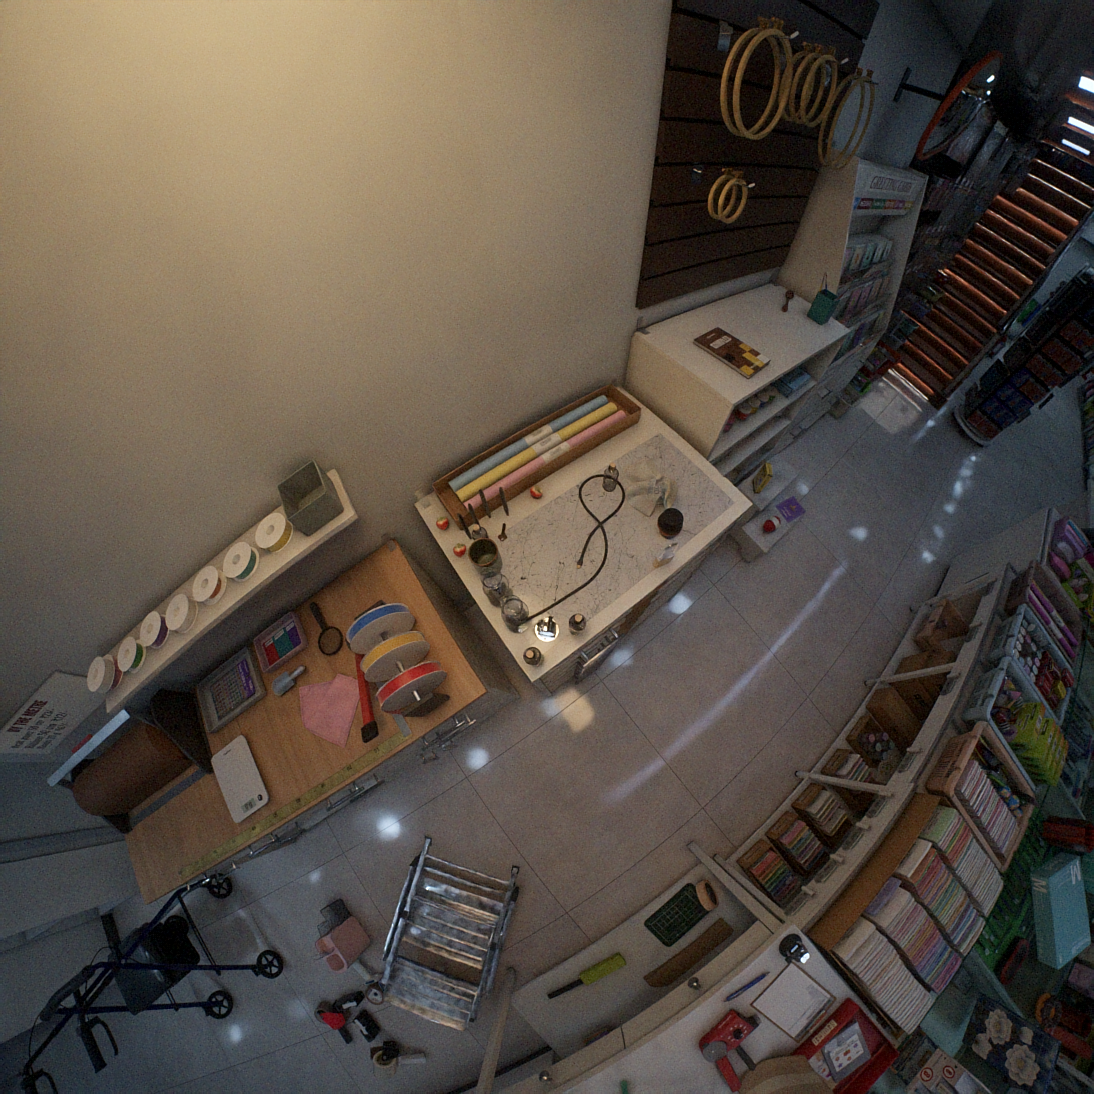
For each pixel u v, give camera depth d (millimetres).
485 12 233
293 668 913
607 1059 498
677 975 975
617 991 967
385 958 1029
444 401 813
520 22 258
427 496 1027
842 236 858
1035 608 854
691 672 1685
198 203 254
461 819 1443
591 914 1239
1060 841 454
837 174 722
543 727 1614
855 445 2251
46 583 382
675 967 992
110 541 454
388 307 554
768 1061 418
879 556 1877
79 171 144
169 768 704
